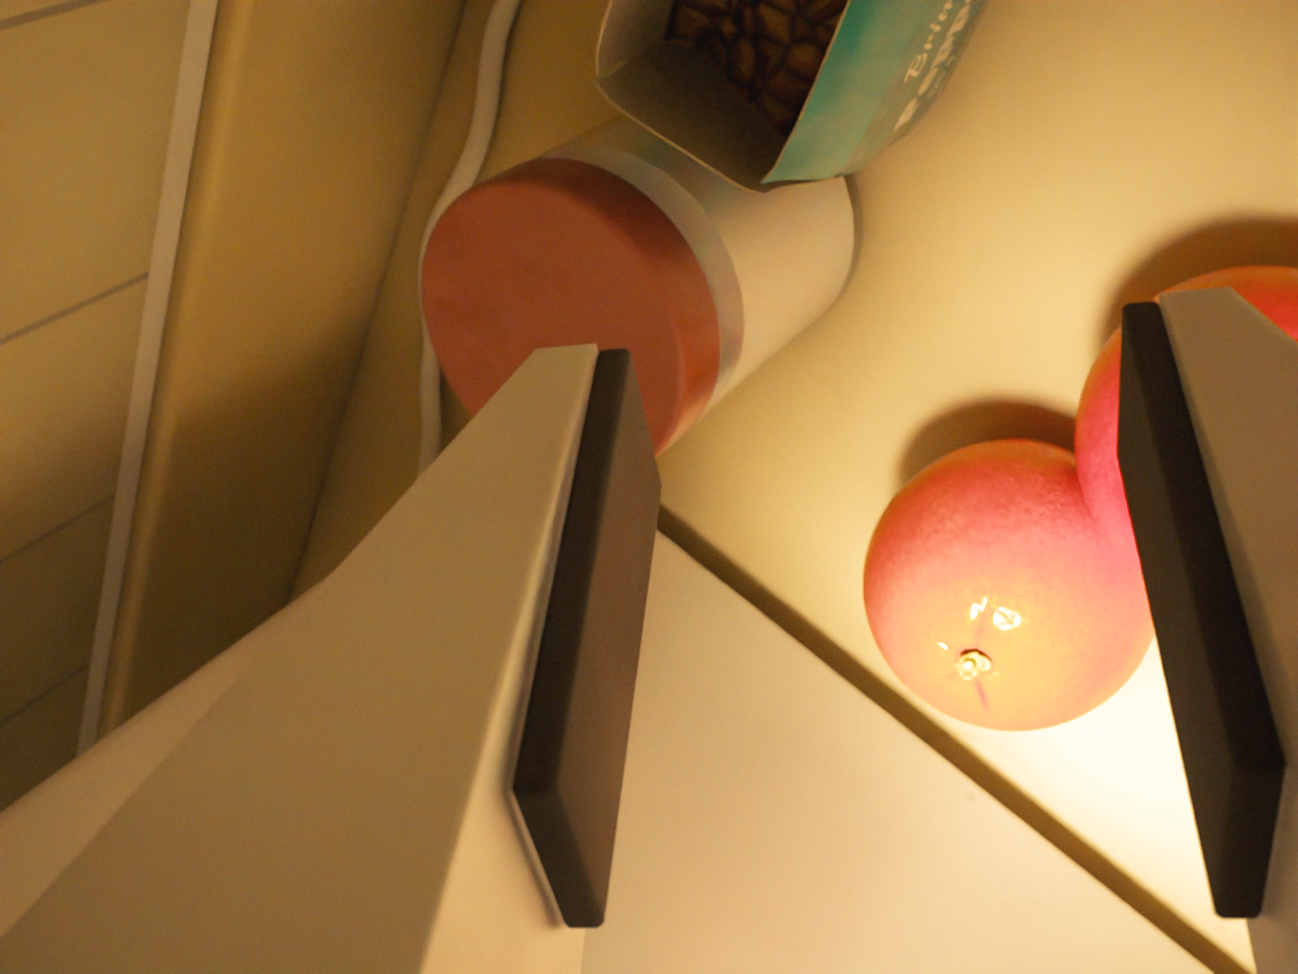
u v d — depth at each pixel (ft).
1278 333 0.250
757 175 1.127
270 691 0.217
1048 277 1.288
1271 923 0.208
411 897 0.181
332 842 0.191
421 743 0.203
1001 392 1.367
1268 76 1.115
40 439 1.443
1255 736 0.195
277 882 0.187
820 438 1.507
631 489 0.277
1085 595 1.183
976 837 1.496
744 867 1.375
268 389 1.685
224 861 0.191
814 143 1.088
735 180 1.104
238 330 1.542
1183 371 0.248
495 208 1.158
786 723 1.508
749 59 1.202
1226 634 0.208
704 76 1.229
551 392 0.274
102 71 1.176
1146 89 1.168
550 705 0.221
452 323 1.245
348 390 1.868
